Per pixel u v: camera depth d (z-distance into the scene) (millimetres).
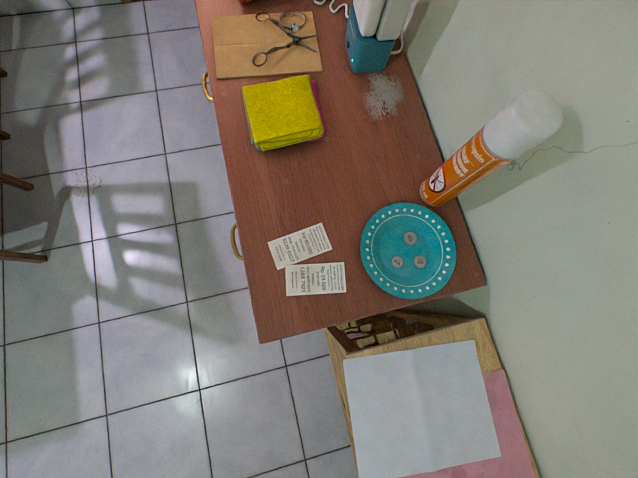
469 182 423
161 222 1294
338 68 590
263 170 529
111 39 1485
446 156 566
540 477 503
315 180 532
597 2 277
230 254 1285
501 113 325
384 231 513
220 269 1268
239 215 507
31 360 1137
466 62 460
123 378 1146
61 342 1159
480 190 493
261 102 529
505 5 372
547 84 341
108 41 1481
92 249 1248
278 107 530
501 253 477
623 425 342
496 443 493
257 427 1142
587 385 376
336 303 485
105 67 1446
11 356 1135
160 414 1128
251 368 1188
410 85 594
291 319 474
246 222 505
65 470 1066
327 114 565
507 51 384
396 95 585
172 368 1167
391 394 498
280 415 1158
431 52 541
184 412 1136
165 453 1100
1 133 1291
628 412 333
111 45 1477
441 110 550
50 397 1114
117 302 1207
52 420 1098
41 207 1271
